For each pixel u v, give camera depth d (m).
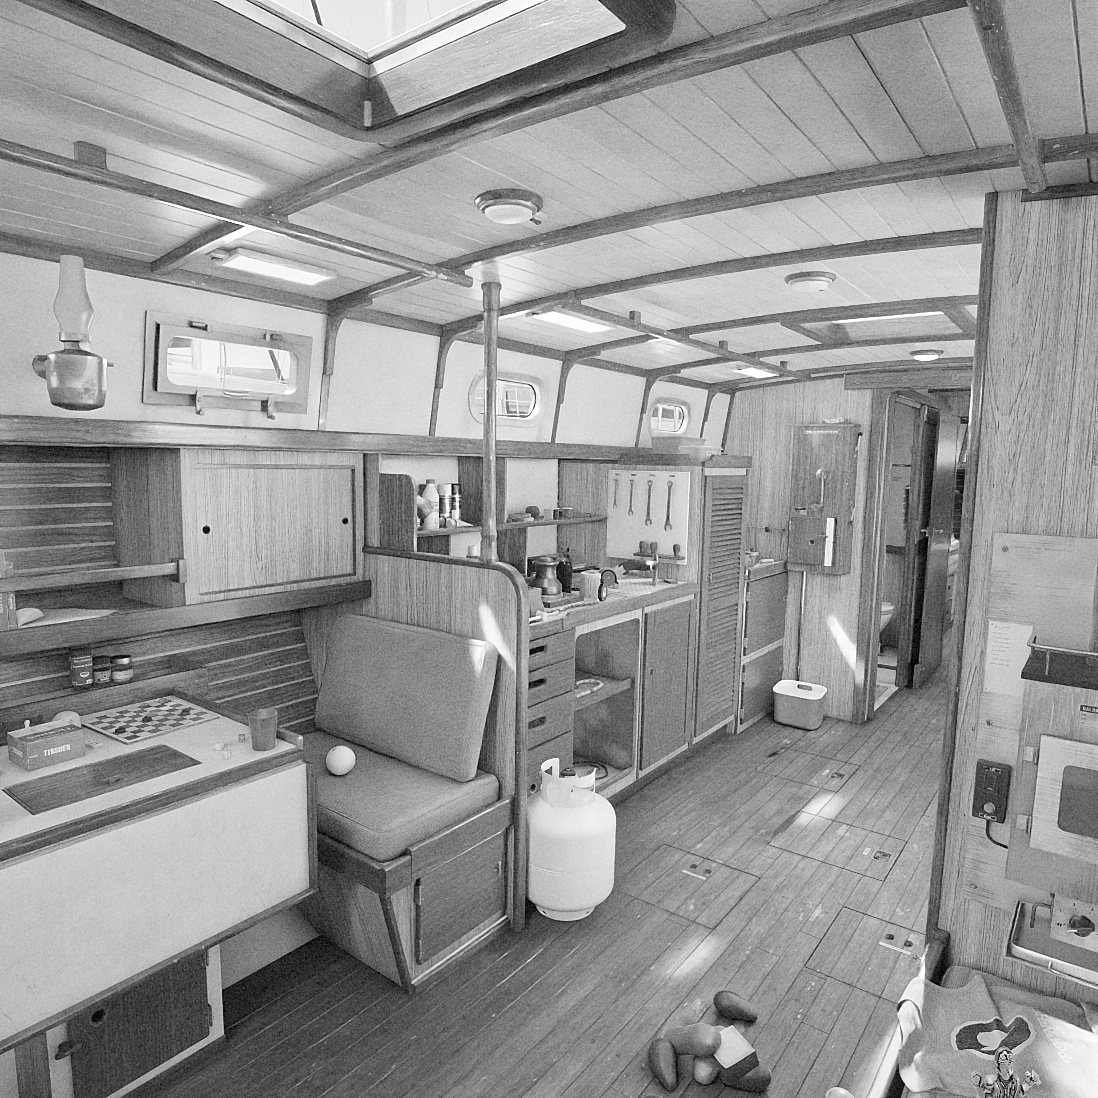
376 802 2.037
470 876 2.135
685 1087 1.710
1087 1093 1.113
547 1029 1.884
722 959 2.167
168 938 1.545
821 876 2.619
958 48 0.912
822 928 2.320
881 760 3.678
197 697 2.117
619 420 3.623
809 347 3.228
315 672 2.802
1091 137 1.112
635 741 3.138
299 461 2.341
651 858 2.727
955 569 6.665
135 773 1.649
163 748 1.795
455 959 2.110
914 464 4.753
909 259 1.890
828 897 2.490
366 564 2.574
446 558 2.325
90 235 1.613
